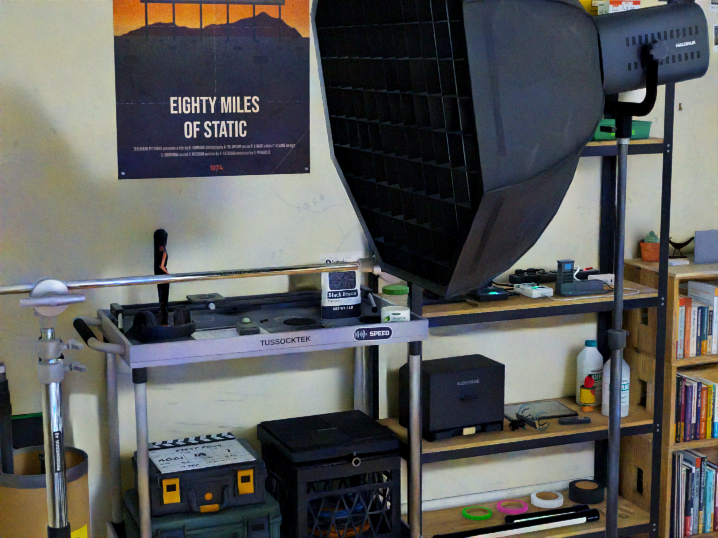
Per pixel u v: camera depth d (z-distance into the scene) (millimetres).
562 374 4439
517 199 1704
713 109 4485
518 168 1658
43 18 3607
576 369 4457
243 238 3932
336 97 2122
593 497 4354
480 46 1606
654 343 4282
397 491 3750
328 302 3778
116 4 3672
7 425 3253
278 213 3960
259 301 3776
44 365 2152
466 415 3965
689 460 4358
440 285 1897
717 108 4491
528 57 1654
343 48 2060
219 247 3909
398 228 1985
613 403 2120
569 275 4041
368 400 4181
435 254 1849
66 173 3703
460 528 4147
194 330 3484
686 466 4343
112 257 3793
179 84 3778
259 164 3910
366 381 4167
